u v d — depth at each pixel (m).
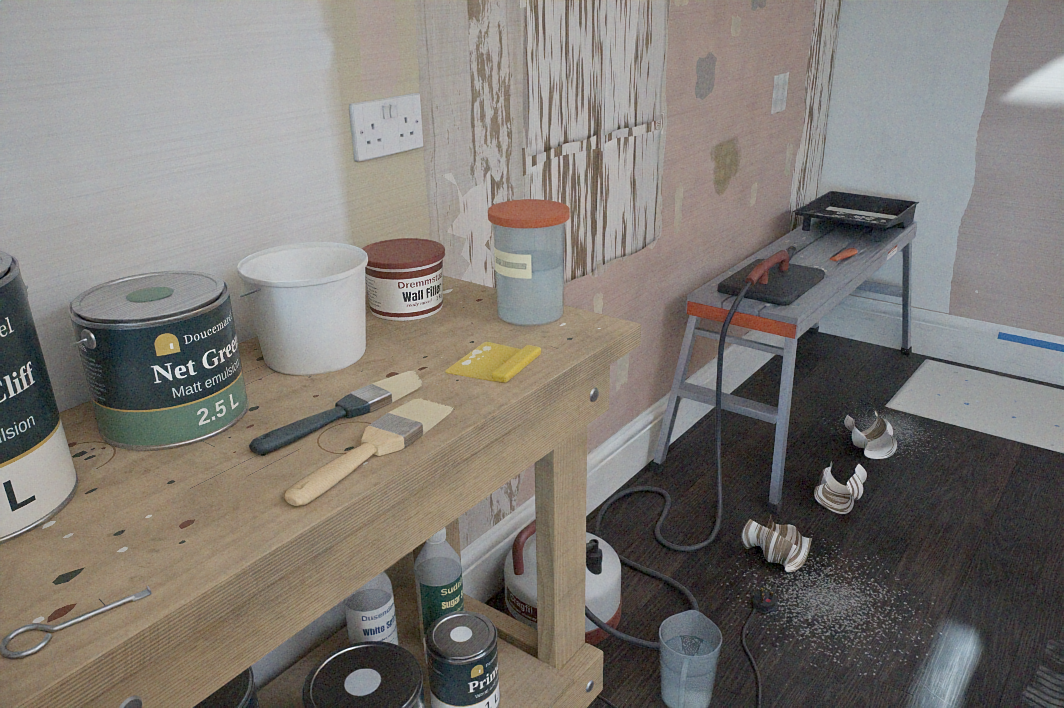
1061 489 2.257
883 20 2.777
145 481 0.877
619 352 1.210
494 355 1.146
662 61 1.989
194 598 0.714
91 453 0.930
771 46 2.460
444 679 1.264
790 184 2.842
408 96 1.365
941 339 2.992
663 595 1.902
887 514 2.168
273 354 1.096
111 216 1.035
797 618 1.828
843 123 2.962
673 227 2.233
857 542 2.065
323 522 0.813
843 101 2.937
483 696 1.286
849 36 2.855
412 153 1.414
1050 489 2.258
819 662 1.711
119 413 0.918
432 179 1.467
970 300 2.908
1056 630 1.782
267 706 1.341
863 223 2.577
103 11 0.972
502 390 1.054
